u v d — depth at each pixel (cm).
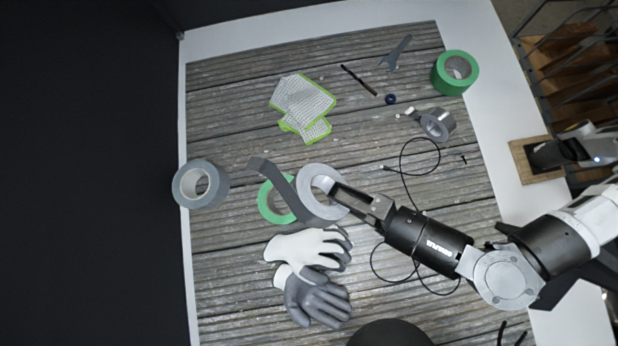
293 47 64.8
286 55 64.3
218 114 60.7
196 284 51.9
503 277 19.9
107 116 39.6
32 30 27.9
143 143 47.4
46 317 25.2
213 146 58.8
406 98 61.2
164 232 49.1
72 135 32.8
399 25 66.2
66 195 30.7
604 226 19.4
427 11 67.4
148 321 40.2
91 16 37.8
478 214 54.8
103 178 37.1
